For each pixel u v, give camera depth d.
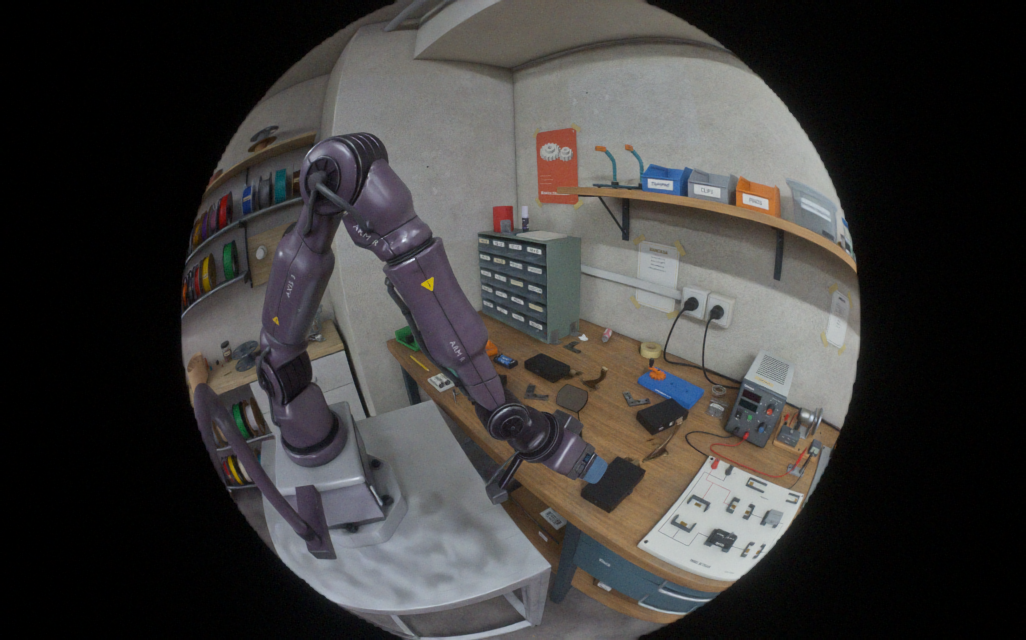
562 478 0.576
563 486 0.557
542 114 1.105
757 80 0.363
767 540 0.254
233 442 0.153
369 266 1.052
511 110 1.200
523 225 1.172
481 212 1.281
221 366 1.001
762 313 0.703
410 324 0.297
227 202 0.792
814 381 0.559
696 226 0.809
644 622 0.608
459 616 0.776
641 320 1.063
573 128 1.020
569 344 1.079
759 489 0.406
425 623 0.683
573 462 0.381
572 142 1.047
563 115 1.033
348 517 0.376
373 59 0.733
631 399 0.788
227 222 0.846
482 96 1.093
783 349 0.659
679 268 0.897
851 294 0.373
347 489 0.364
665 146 0.790
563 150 1.092
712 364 0.878
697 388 0.771
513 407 0.342
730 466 0.481
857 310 0.337
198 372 0.734
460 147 1.125
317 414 0.388
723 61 0.440
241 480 0.920
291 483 0.319
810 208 0.373
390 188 0.226
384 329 1.156
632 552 0.392
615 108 0.862
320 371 1.227
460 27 0.622
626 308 1.101
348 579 0.299
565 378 0.901
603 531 0.447
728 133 0.605
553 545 0.963
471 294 1.367
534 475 0.588
